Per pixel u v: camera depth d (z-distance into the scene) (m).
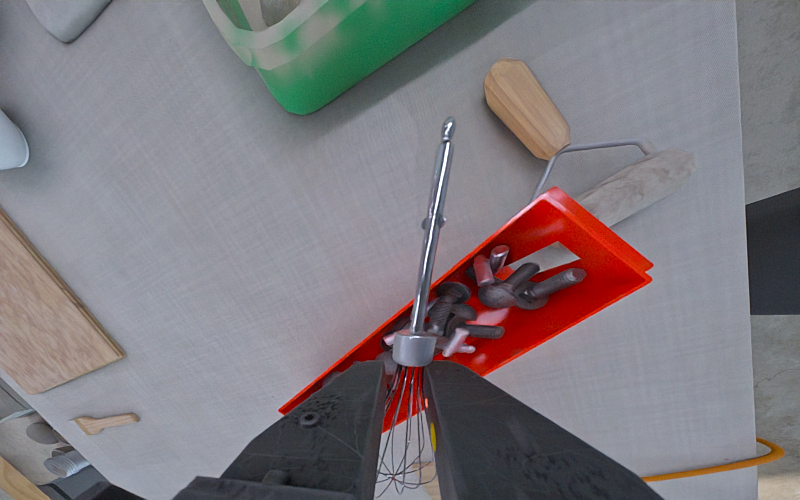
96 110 0.208
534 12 0.137
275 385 0.288
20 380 0.383
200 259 0.243
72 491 1.491
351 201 0.194
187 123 0.197
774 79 0.596
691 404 0.199
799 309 0.527
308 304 0.237
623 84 0.140
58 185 0.245
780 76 0.593
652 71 0.136
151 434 0.384
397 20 0.135
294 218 0.208
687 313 0.176
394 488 0.313
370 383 0.080
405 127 0.169
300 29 0.122
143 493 0.468
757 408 0.882
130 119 0.205
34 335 0.331
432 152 0.171
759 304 0.574
